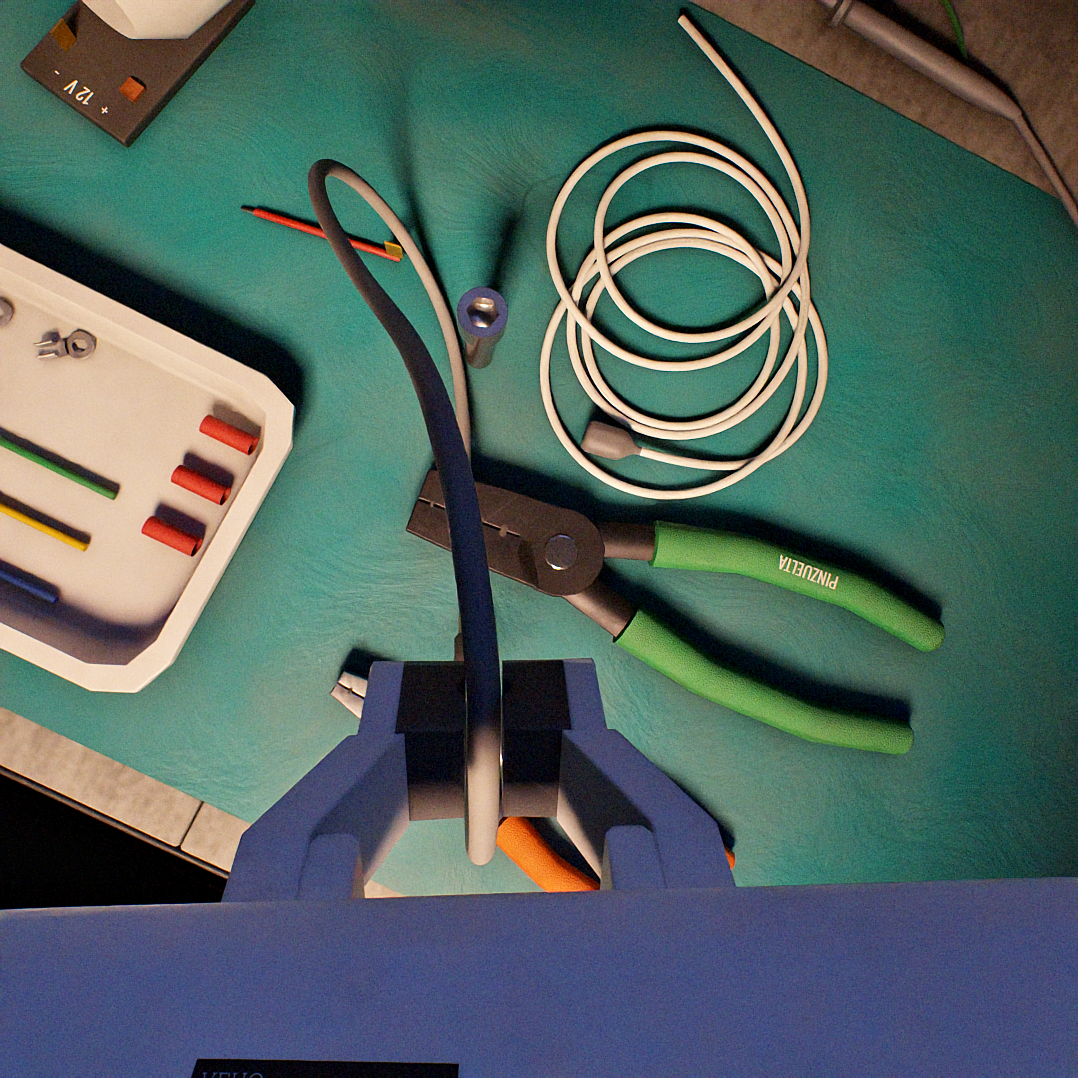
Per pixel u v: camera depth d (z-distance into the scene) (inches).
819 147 14.19
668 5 14.19
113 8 11.84
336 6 13.60
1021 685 13.67
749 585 13.39
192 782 12.40
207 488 12.28
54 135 12.99
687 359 13.63
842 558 13.57
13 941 3.02
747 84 14.18
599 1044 2.75
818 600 13.48
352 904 3.21
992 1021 2.85
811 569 12.90
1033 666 13.71
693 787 13.02
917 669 13.53
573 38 13.95
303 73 13.45
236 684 12.54
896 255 14.13
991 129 14.59
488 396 13.27
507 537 12.50
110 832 43.87
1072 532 13.98
